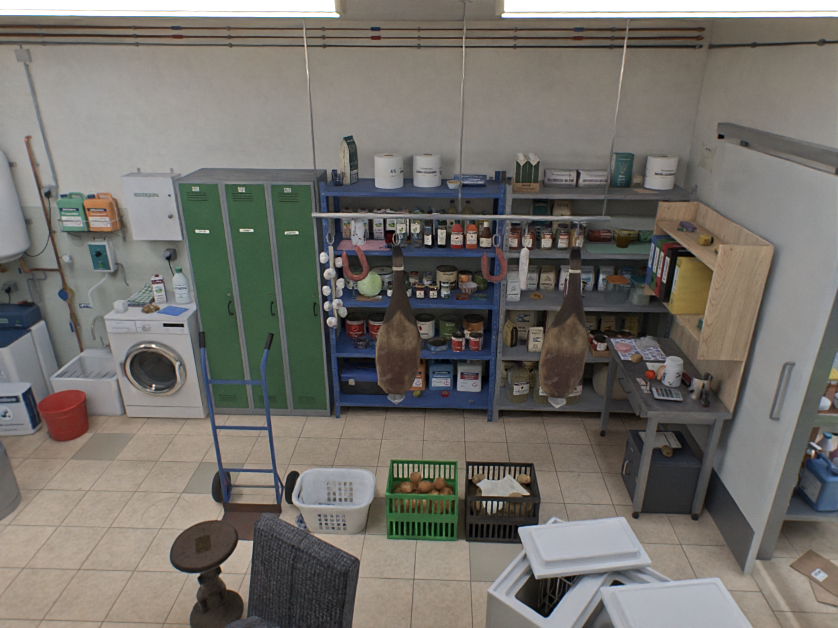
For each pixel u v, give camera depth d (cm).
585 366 468.2
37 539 332.1
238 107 398.7
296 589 193.2
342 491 352.5
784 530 340.3
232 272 398.3
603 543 237.7
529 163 366.0
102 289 456.7
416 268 440.2
